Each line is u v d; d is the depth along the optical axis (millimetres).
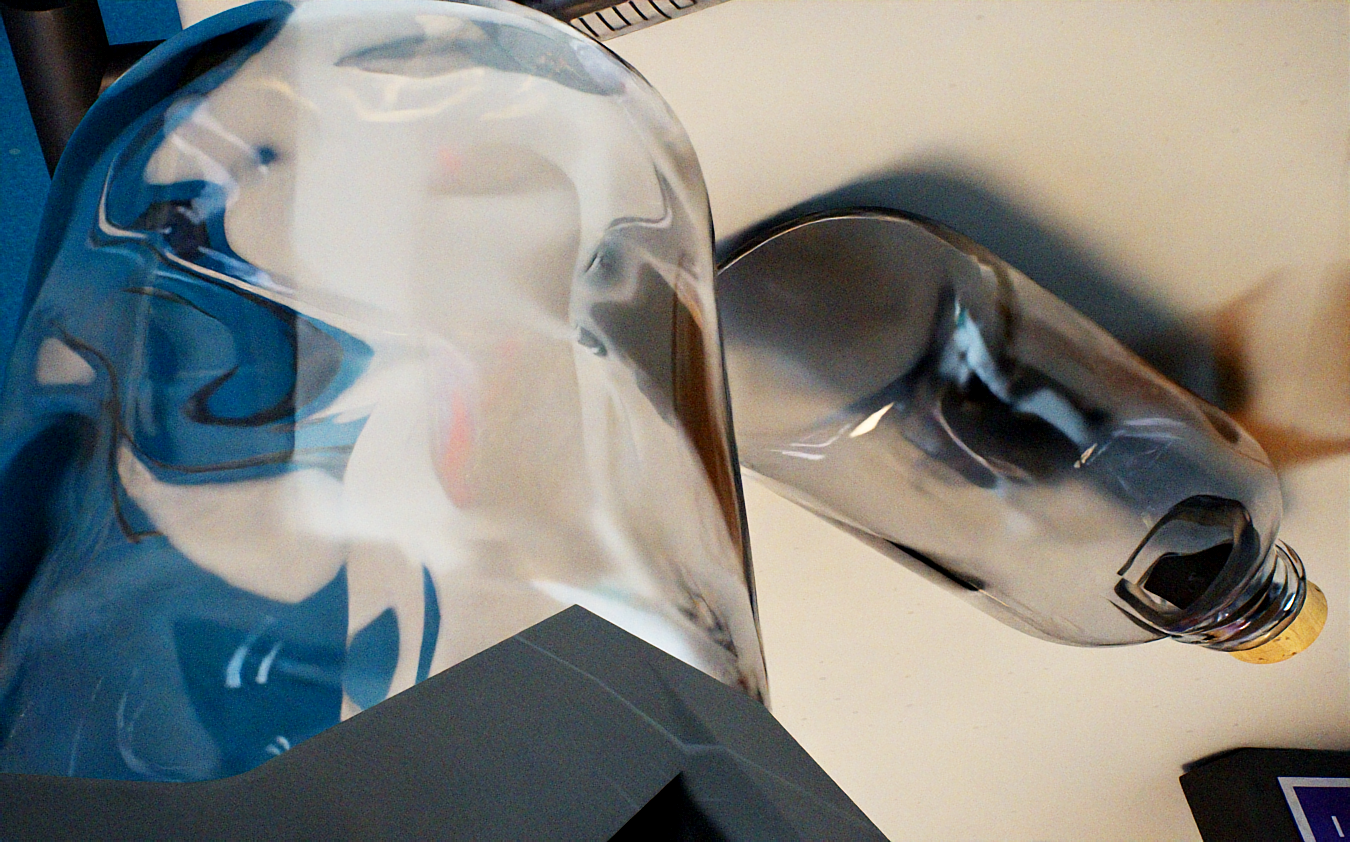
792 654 455
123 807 94
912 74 356
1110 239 385
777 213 373
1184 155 373
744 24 346
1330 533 446
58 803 92
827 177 369
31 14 424
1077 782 498
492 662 132
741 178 367
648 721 141
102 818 93
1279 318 403
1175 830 516
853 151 366
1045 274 389
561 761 126
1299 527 444
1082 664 468
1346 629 469
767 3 343
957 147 367
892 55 353
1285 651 422
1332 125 372
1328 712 489
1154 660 469
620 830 140
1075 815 507
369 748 109
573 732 130
